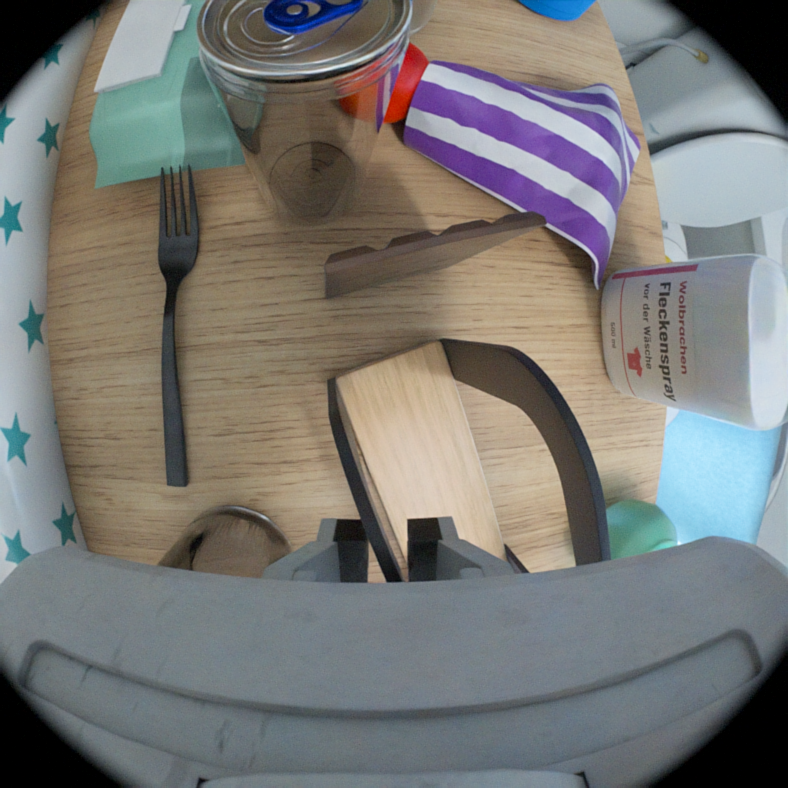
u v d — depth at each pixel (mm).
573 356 262
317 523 254
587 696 53
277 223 228
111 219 212
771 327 138
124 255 217
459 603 81
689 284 173
